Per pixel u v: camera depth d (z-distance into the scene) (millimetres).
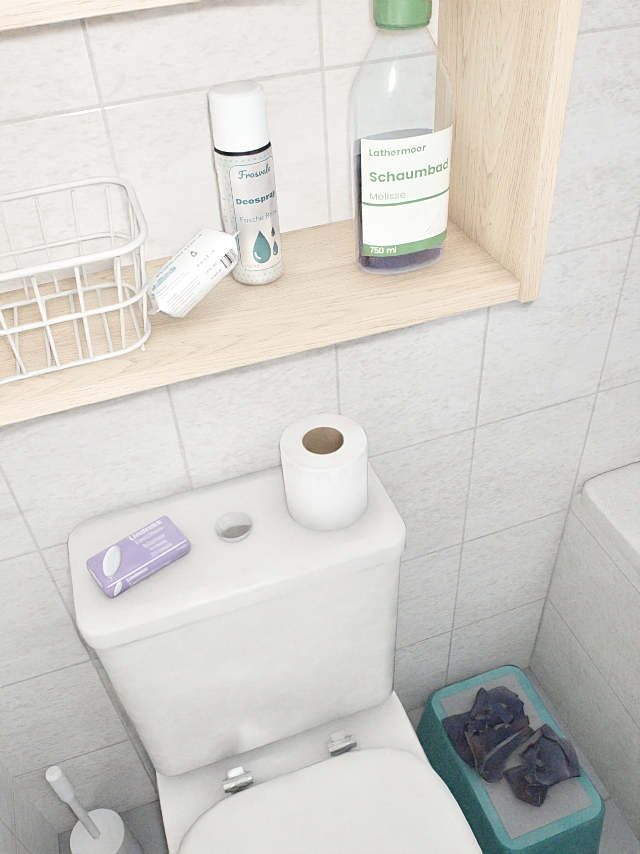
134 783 1332
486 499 1147
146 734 923
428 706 1334
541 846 1144
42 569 929
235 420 884
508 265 666
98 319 644
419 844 895
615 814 1331
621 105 789
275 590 809
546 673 1496
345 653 949
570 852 1202
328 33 646
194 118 653
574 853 1211
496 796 1198
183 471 906
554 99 546
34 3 406
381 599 897
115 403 812
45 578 941
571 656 1371
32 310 662
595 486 1181
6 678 1036
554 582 1363
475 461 1081
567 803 1181
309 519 836
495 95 612
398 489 1062
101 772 1272
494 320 922
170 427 858
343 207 757
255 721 984
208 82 638
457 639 1391
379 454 1004
